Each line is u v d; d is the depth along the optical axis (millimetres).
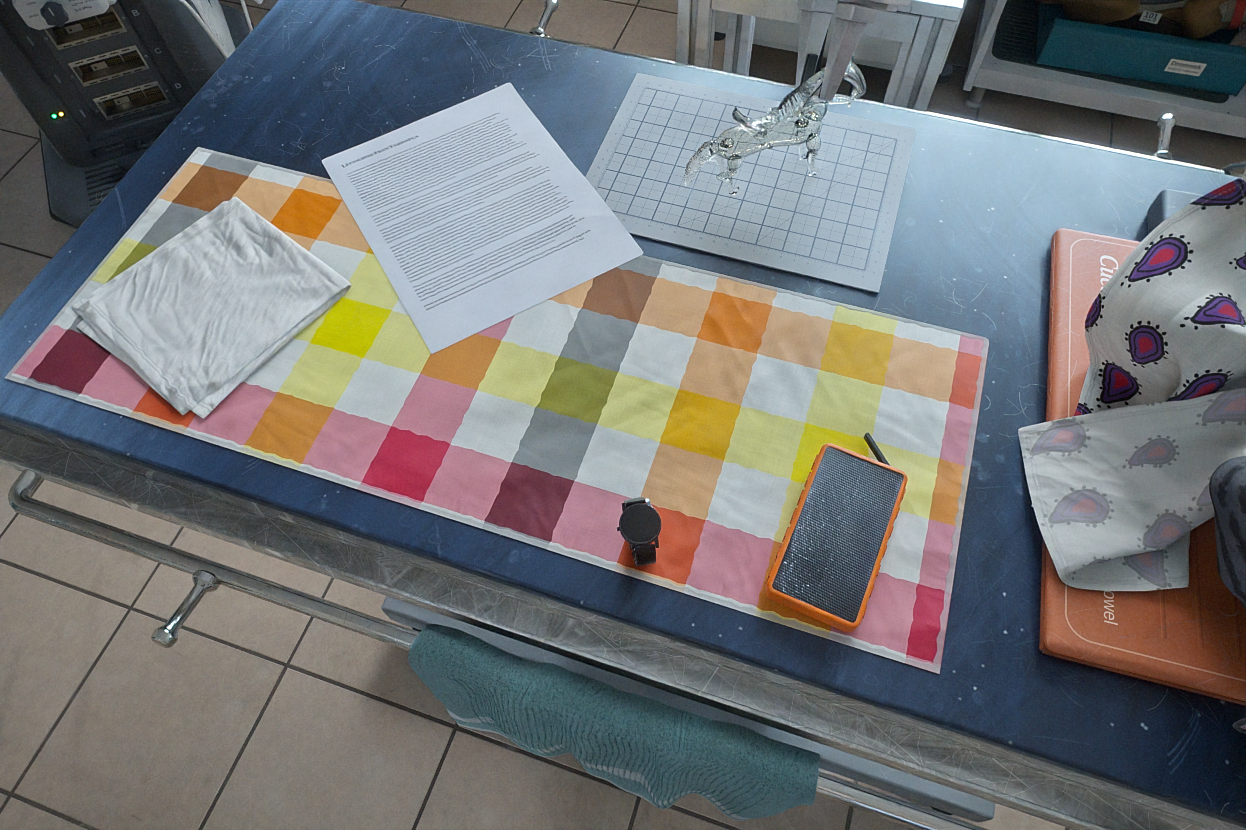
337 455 672
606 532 633
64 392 708
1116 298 618
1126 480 614
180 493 723
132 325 737
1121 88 1815
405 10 1036
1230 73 1746
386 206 809
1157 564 590
